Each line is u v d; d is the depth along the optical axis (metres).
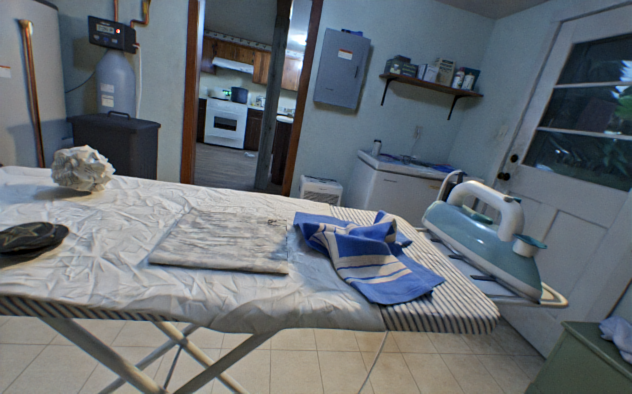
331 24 2.115
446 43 2.286
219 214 0.505
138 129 1.606
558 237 1.598
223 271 0.353
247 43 5.216
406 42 2.237
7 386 0.936
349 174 2.546
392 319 0.343
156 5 1.918
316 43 2.144
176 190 0.579
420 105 2.428
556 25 1.750
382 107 2.385
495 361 1.478
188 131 2.203
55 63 1.717
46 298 0.260
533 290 0.450
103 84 1.801
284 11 2.694
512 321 1.784
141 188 0.554
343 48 2.089
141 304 0.278
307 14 3.108
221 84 5.688
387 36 2.202
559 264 1.573
